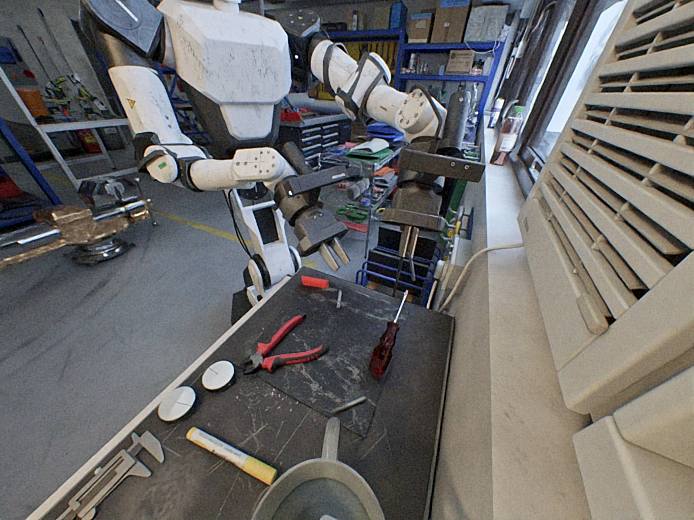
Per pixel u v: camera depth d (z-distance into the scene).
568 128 0.310
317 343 0.465
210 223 2.494
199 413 0.362
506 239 0.476
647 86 0.265
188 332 1.405
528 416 0.215
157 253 2.032
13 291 1.617
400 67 3.919
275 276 0.914
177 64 0.516
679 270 0.117
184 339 1.366
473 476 0.211
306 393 0.389
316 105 3.412
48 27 3.927
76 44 4.280
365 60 0.550
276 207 0.501
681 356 0.119
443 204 3.132
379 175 2.157
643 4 0.222
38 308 1.507
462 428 0.278
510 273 0.386
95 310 1.511
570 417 0.215
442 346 0.473
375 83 0.545
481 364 0.283
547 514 0.164
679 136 0.145
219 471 0.309
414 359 0.448
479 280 0.432
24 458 0.911
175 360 1.261
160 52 0.503
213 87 0.542
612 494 0.115
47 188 2.210
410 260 0.420
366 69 0.548
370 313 0.532
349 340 0.473
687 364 0.116
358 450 0.332
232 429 0.347
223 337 0.505
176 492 0.291
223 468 0.311
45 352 1.268
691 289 0.109
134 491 0.290
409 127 0.413
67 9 4.075
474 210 0.854
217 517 0.275
